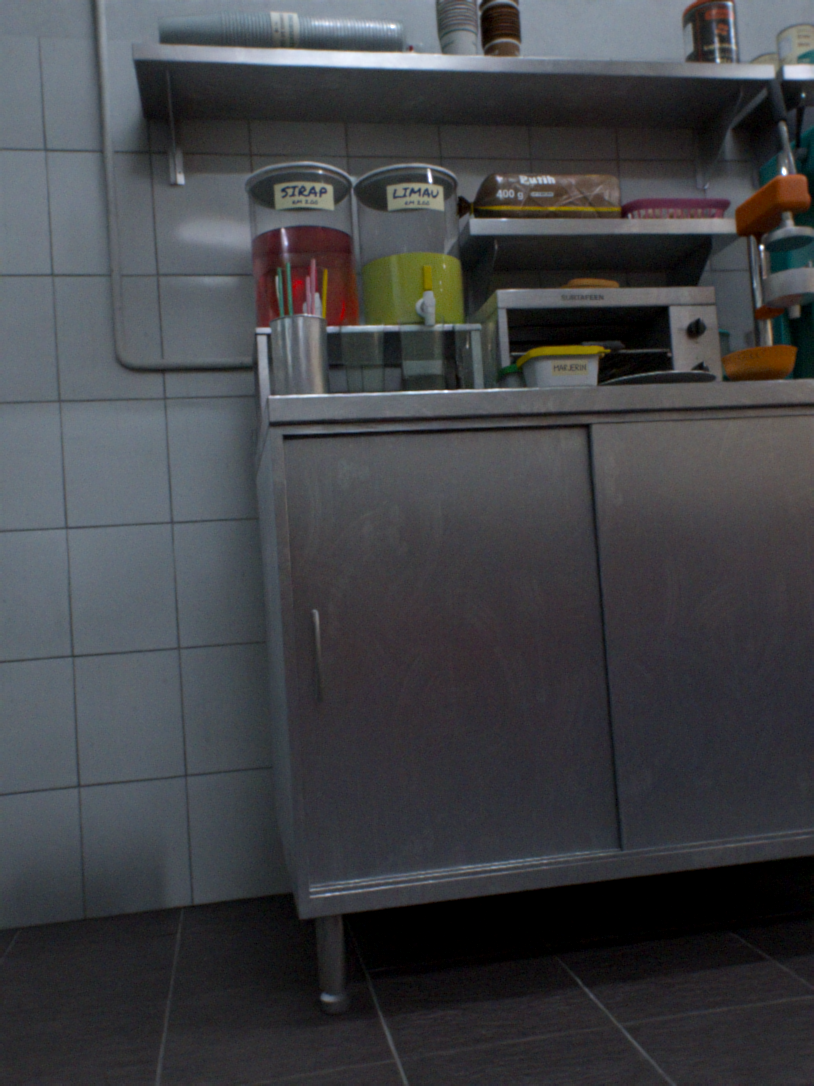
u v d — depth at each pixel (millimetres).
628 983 1442
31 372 1946
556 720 1467
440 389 2096
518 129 2161
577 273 2168
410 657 1433
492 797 1443
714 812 1484
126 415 1975
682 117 2172
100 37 1987
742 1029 1279
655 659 1481
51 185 1974
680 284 2162
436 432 1459
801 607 1530
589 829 1467
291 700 1375
